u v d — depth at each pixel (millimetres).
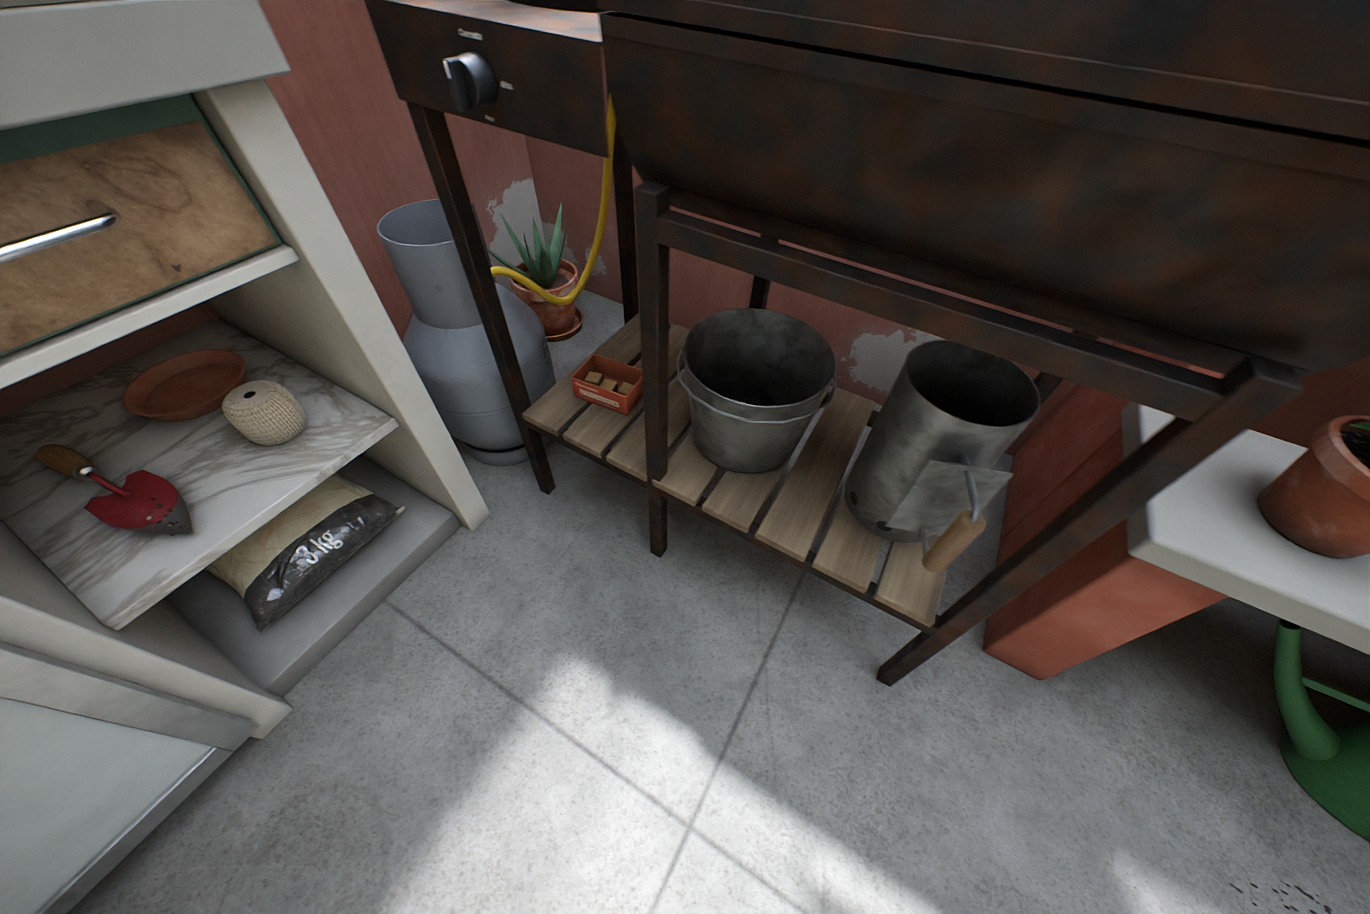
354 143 935
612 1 328
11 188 351
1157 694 817
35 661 437
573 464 1078
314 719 736
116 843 569
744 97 328
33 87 311
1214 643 880
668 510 1011
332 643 794
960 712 784
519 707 759
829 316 1159
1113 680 829
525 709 758
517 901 616
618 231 894
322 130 882
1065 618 694
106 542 572
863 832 678
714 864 648
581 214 1341
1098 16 228
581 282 898
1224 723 792
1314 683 668
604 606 871
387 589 854
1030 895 643
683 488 738
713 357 790
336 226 523
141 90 350
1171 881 659
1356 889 663
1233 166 237
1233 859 678
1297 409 824
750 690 791
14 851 488
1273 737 782
